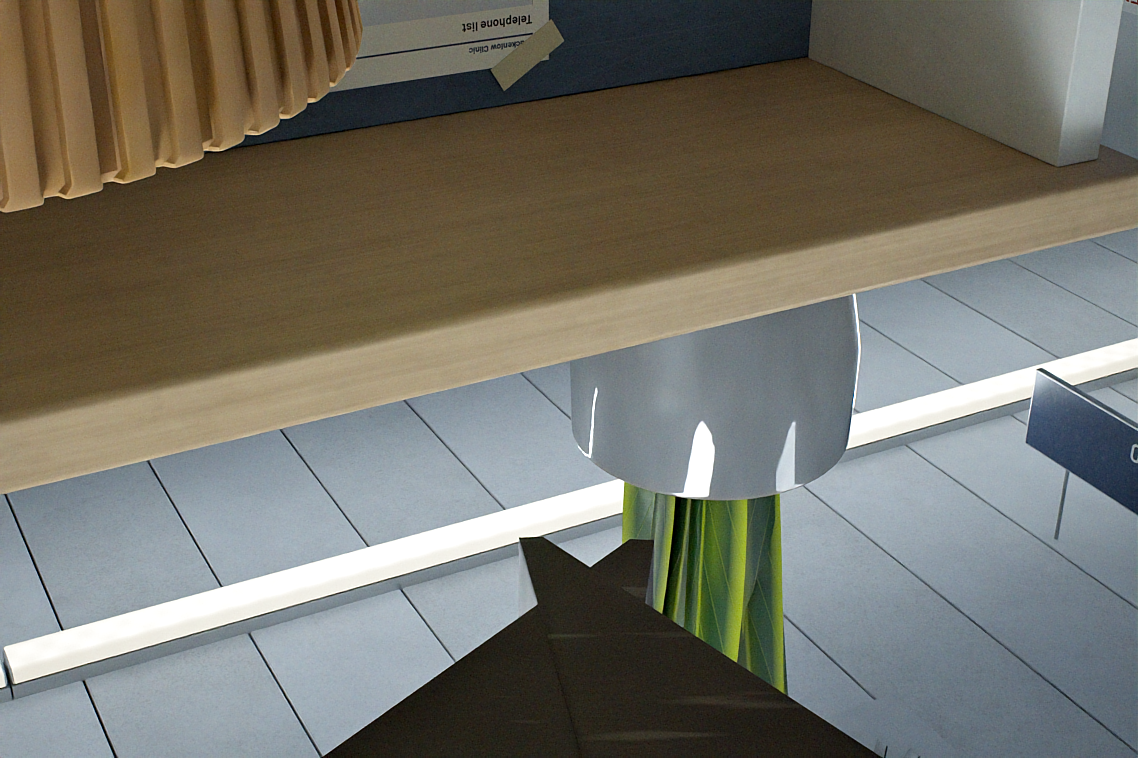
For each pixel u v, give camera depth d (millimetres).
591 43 825
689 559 877
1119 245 4575
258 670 2876
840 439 823
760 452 788
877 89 843
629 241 663
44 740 2711
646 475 804
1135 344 3892
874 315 4168
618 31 830
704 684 77
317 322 596
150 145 134
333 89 770
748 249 656
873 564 3168
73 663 2832
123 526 3290
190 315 601
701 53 859
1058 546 3223
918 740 2696
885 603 3053
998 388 3693
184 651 2924
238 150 760
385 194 710
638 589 91
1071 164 744
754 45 872
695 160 748
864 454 3534
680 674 78
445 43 787
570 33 817
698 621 872
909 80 819
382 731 71
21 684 2800
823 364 784
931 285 4341
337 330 590
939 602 3056
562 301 618
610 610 87
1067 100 725
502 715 73
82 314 602
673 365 772
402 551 3106
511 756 69
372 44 770
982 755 2675
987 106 772
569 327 624
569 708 74
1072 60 716
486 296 616
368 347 586
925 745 2685
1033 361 3938
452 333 600
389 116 790
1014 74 751
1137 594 3078
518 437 3610
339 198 706
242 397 571
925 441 3593
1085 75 723
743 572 849
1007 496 3389
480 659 80
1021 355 3967
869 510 3342
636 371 782
